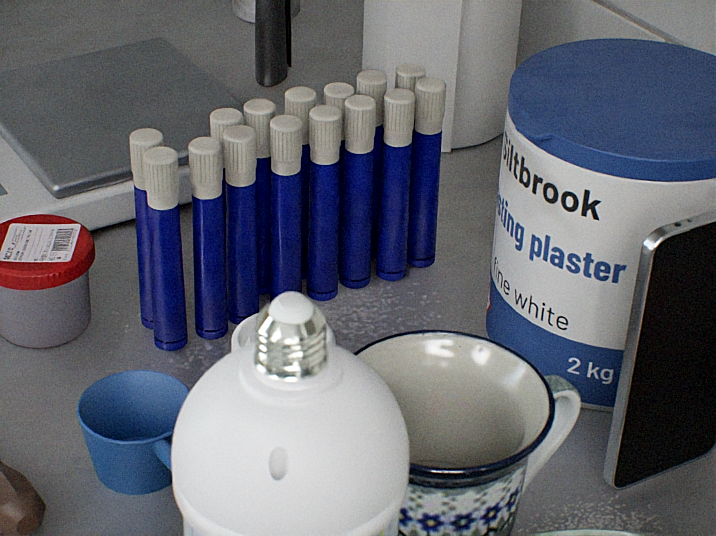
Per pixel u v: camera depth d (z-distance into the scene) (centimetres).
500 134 109.9
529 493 76.0
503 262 82.2
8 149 99.0
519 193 78.5
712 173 73.3
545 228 77.4
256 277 86.5
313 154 84.8
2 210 92.2
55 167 94.7
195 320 86.5
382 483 51.4
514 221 79.7
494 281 84.3
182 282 83.5
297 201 85.0
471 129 107.1
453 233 97.7
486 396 67.8
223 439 50.5
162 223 80.5
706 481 77.2
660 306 69.6
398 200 89.1
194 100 103.5
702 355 73.6
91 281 91.5
